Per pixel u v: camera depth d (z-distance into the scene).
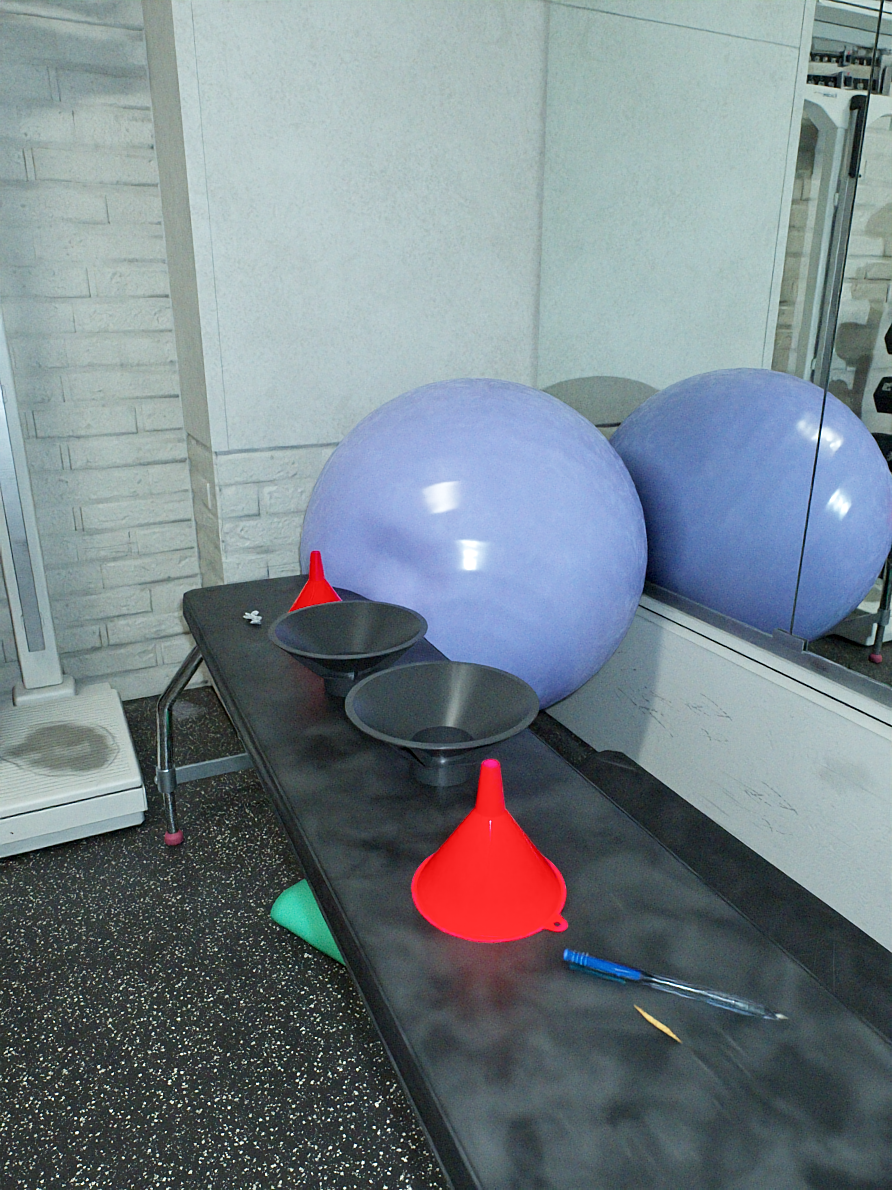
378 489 1.275
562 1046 0.516
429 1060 0.508
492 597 1.230
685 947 0.596
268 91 1.440
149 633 1.925
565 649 1.306
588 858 0.692
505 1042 0.518
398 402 1.385
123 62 1.588
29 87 1.533
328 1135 0.933
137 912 1.273
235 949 1.201
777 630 1.307
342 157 1.525
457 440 1.266
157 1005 1.105
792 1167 0.443
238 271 1.503
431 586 1.246
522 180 1.691
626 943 0.600
